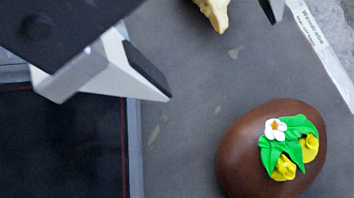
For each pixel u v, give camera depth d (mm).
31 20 80
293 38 348
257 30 345
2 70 271
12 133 263
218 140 318
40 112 269
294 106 294
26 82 273
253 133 282
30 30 81
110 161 267
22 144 263
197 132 317
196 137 316
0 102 267
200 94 325
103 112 274
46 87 109
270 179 274
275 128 276
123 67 125
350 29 1264
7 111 266
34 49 88
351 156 329
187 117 319
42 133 266
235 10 347
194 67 330
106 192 262
